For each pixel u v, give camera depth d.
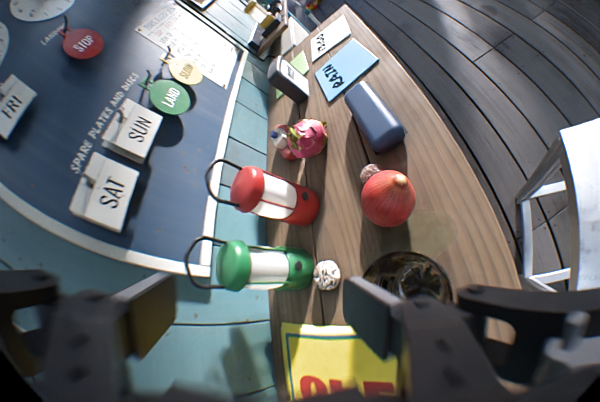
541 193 0.478
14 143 0.093
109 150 0.236
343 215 0.315
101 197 0.177
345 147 0.379
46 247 0.100
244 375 0.194
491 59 0.954
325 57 0.583
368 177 0.279
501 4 0.978
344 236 0.296
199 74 0.452
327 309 0.248
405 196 0.208
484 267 0.151
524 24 0.814
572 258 0.132
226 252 0.235
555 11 0.623
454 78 1.109
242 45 0.754
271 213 0.298
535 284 0.285
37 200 0.109
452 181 0.224
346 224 0.304
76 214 0.149
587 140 0.164
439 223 0.213
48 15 0.162
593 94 0.401
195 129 0.401
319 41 0.653
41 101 0.149
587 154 0.159
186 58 0.440
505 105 0.817
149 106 0.332
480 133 0.877
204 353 0.185
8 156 0.079
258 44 0.833
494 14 1.008
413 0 1.691
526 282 0.351
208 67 0.527
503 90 0.848
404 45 1.537
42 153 0.136
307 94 0.544
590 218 0.119
